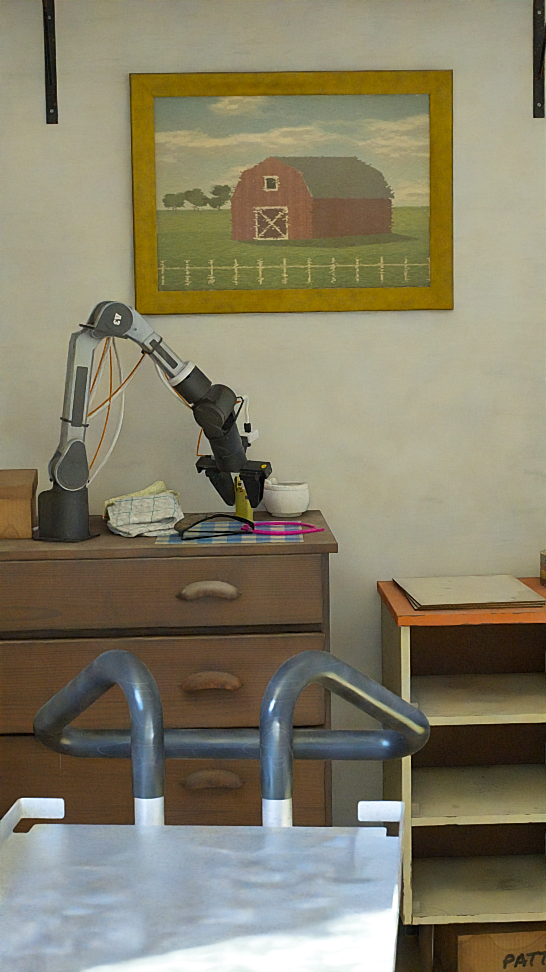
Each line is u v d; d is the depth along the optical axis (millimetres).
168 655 3427
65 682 3424
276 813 1708
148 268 3792
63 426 3521
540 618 3557
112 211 3794
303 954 1372
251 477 3645
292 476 3876
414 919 3630
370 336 3850
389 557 3905
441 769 3931
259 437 3863
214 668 3434
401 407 3870
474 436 3884
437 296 3828
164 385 3841
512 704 3671
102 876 1557
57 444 3844
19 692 3422
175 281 3803
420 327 3852
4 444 3839
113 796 3484
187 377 3588
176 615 3450
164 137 3765
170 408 3847
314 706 3452
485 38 3790
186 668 3432
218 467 3659
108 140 3778
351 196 3799
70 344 3515
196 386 3555
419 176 3800
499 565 3919
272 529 3620
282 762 1702
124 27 3753
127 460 3855
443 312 3851
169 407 3847
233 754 1883
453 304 3832
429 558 3910
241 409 3854
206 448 3860
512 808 3655
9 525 3557
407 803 3602
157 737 1712
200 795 3492
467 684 3842
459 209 3828
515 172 3825
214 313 3810
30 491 3547
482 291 3850
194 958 1367
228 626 3474
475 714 3599
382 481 3886
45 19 3639
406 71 3764
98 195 3789
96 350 3826
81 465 3497
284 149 3780
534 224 3839
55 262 3801
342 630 3919
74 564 3429
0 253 3793
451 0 3778
